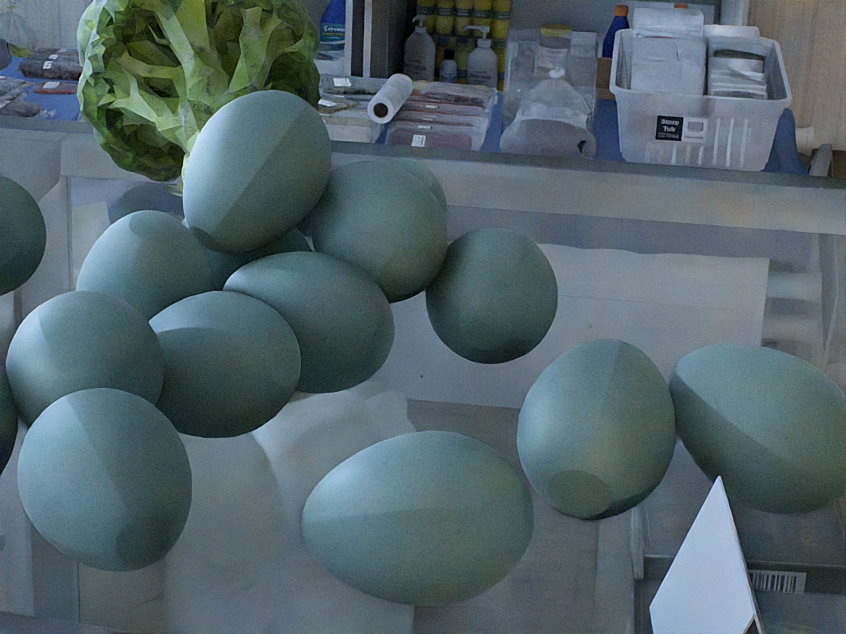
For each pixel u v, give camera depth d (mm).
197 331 734
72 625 318
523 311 818
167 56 1022
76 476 633
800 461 689
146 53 1021
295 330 776
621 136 3625
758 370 701
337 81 3917
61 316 697
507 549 623
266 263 796
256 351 732
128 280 773
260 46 1008
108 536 629
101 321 697
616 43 3900
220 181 799
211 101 985
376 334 784
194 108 966
